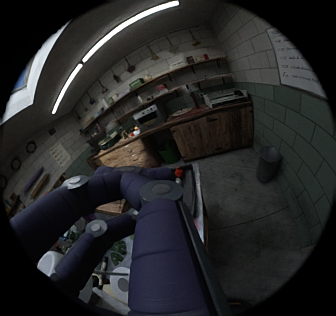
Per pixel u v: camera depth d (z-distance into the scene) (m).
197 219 0.378
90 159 2.387
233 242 0.739
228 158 1.671
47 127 1.333
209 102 1.300
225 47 0.856
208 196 1.329
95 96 1.781
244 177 1.259
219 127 1.459
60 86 0.781
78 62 0.640
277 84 0.454
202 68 1.315
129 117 2.137
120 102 1.902
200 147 1.754
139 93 1.765
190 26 0.733
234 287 0.331
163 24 0.625
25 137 0.687
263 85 0.674
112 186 0.057
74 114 2.081
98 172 0.073
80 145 2.355
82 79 1.132
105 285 0.188
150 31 0.743
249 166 1.339
